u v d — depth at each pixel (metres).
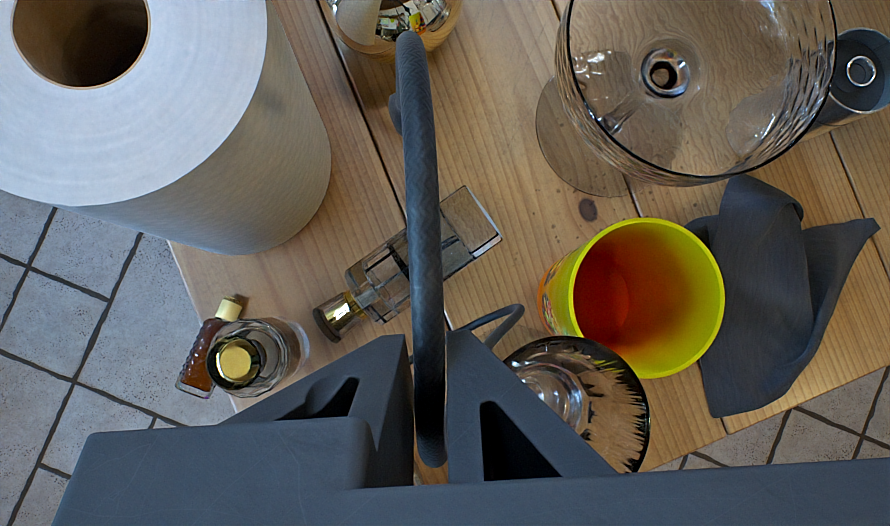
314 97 0.479
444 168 0.484
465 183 0.484
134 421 1.292
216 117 0.246
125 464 0.076
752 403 0.489
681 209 0.495
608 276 0.487
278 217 0.396
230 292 0.470
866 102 0.395
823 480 0.069
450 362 0.118
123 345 1.296
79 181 0.241
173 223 0.303
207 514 0.071
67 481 1.280
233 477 0.074
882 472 0.070
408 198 0.111
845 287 0.502
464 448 0.105
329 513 0.071
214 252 0.460
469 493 0.071
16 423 1.277
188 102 0.245
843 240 0.491
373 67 0.482
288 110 0.304
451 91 0.486
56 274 1.291
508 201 0.486
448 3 0.429
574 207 0.489
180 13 0.246
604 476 0.071
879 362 0.502
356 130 0.480
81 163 0.242
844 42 0.395
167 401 1.298
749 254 0.478
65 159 0.241
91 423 1.287
